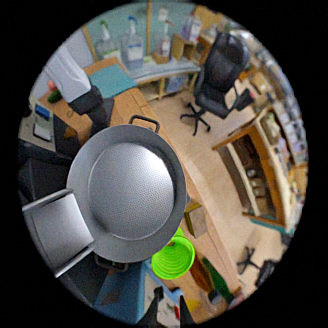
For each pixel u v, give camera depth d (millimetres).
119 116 292
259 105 1877
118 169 212
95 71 320
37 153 90
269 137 542
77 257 66
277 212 620
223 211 1174
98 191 192
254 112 2007
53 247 59
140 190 211
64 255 64
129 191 207
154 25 609
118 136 200
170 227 169
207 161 1281
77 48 444
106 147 210
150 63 912
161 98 1368
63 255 63
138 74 810
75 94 119
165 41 672
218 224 1121
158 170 229
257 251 1143
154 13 481
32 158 84
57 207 82
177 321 98
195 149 1282
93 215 177
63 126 169
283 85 1514
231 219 1173
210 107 832
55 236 67
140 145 233
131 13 413
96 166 202
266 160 635
